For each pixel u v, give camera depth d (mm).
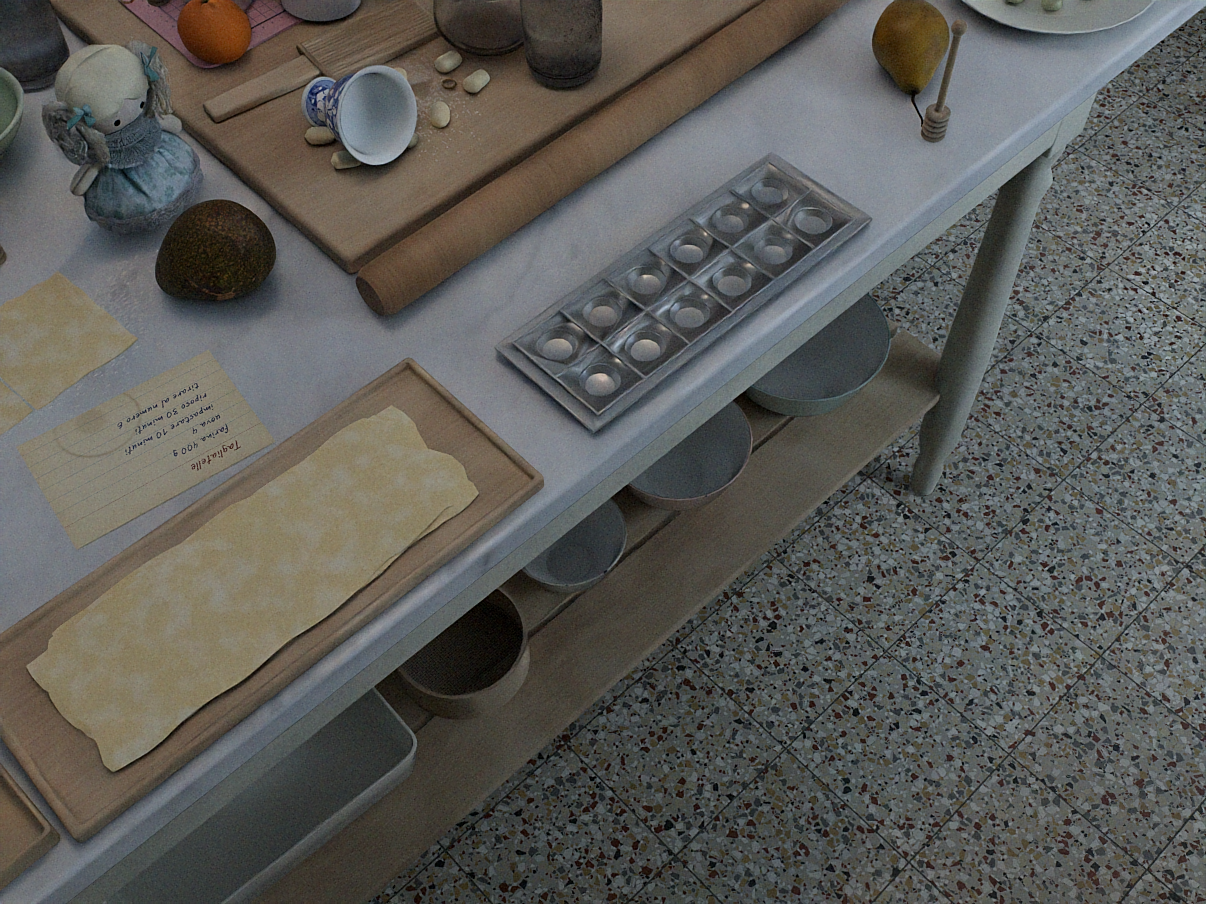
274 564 844
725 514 1585
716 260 993
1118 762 1647
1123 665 1724
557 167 1018
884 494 1884
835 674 1722
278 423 925
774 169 1052
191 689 794
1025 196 1390
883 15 1101
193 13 1083
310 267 1012
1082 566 1811
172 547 858
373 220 1012
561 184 1021
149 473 900
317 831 1309
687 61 1084
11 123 1037
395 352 961
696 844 1594
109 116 936
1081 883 1561
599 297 977
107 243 1030
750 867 1577
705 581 1531
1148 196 2226
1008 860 1578
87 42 1165
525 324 960
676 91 1070
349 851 1353
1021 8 1178
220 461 905
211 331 975
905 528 1851
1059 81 1124
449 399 921
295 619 821
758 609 1779
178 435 919
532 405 931
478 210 988
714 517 1583
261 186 1039
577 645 1486
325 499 872
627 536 1569
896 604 1781
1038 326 2063
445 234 974
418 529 858
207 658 806
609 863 1582
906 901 1551
